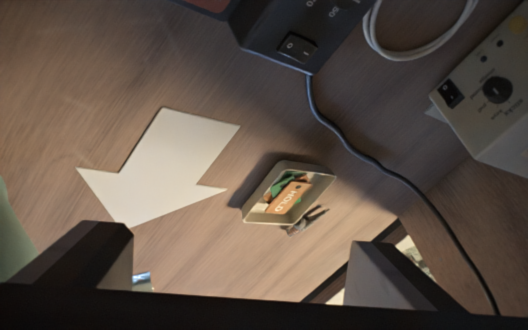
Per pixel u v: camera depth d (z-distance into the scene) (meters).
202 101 0.392
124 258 0.089
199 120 0.404
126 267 0.092
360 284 0.093
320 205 0.566
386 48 0.417
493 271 0.564
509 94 0.419
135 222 0.473
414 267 0.086
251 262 0.609
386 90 0.457
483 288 0.477
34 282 0.064
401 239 0.712
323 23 0.329
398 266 0.086
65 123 0.363
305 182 0.506
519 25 0.419
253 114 0.422
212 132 0.419
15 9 0.291
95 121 0.371
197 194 0.474
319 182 0.522
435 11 0.405
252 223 0.546
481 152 0.433
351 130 0.483
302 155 0.486
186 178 0.451
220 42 0.357
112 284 0.081
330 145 0.490
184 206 0.481
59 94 0.343
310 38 0.334
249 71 0.386
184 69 0.364
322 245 0.639
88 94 0.351
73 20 0.308
